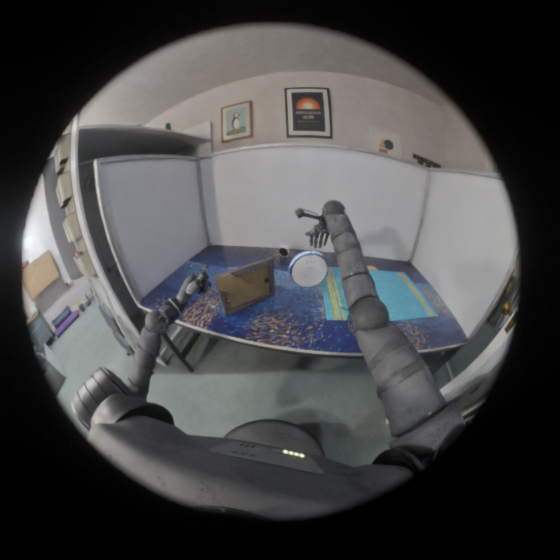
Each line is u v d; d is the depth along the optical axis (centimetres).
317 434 62.0
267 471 6.0
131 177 48.3
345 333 49.6
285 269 88.6
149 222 66.8
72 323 109.8
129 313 114.4
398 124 75.0
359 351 42.5
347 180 80.7
